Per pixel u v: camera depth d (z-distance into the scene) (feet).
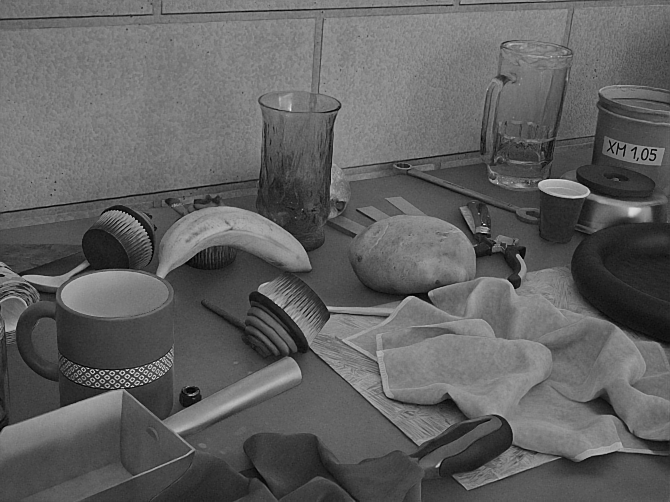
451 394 2.387
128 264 2.920
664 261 3.345
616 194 3.612
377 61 3.956
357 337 2.755
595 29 4.533
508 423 2.254
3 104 3.232
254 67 3.671
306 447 2.106
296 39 3.720
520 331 2.685
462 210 3.697
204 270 3.104
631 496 2.191
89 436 2.108
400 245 2.919
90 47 3.313
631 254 3.368
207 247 2.949
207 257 3.082
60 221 3.380
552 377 2.613
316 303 2.578
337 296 3.005
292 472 2.087
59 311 2.174
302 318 2.553
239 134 3.747
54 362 2.530
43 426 2.032
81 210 3.522
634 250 3.384
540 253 3.435
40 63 3.245
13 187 3.357
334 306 2.941
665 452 2.348
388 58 3.979
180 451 1.988
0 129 3.258
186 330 2.738
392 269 2.928
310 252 3.295
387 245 2.931
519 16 4.261
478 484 2.182
